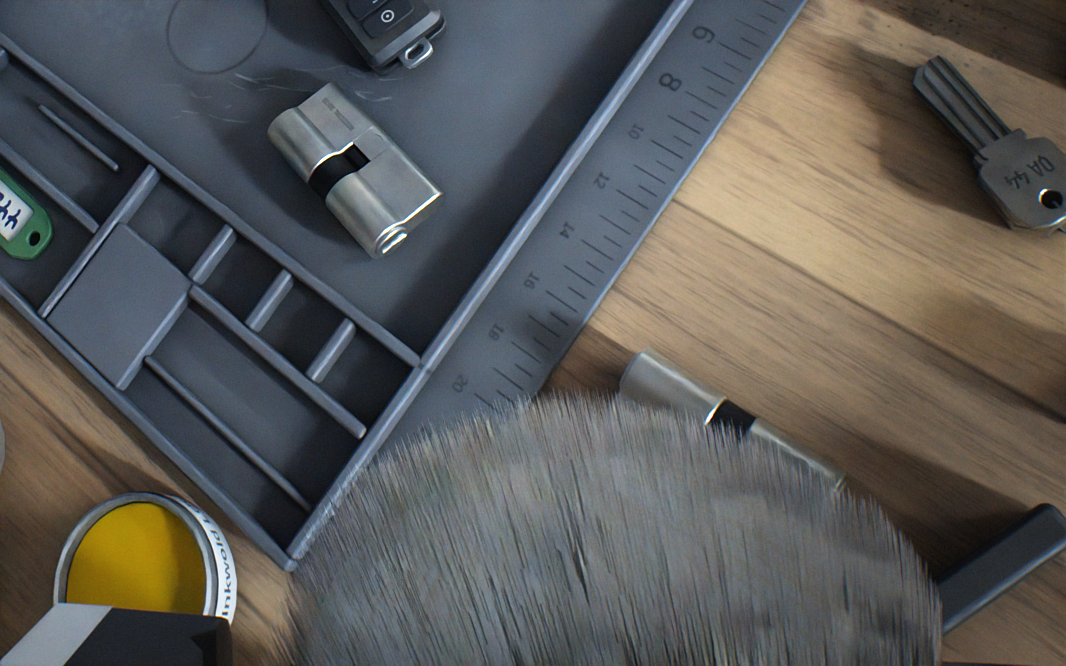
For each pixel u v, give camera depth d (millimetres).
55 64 511
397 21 440
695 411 352
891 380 351
